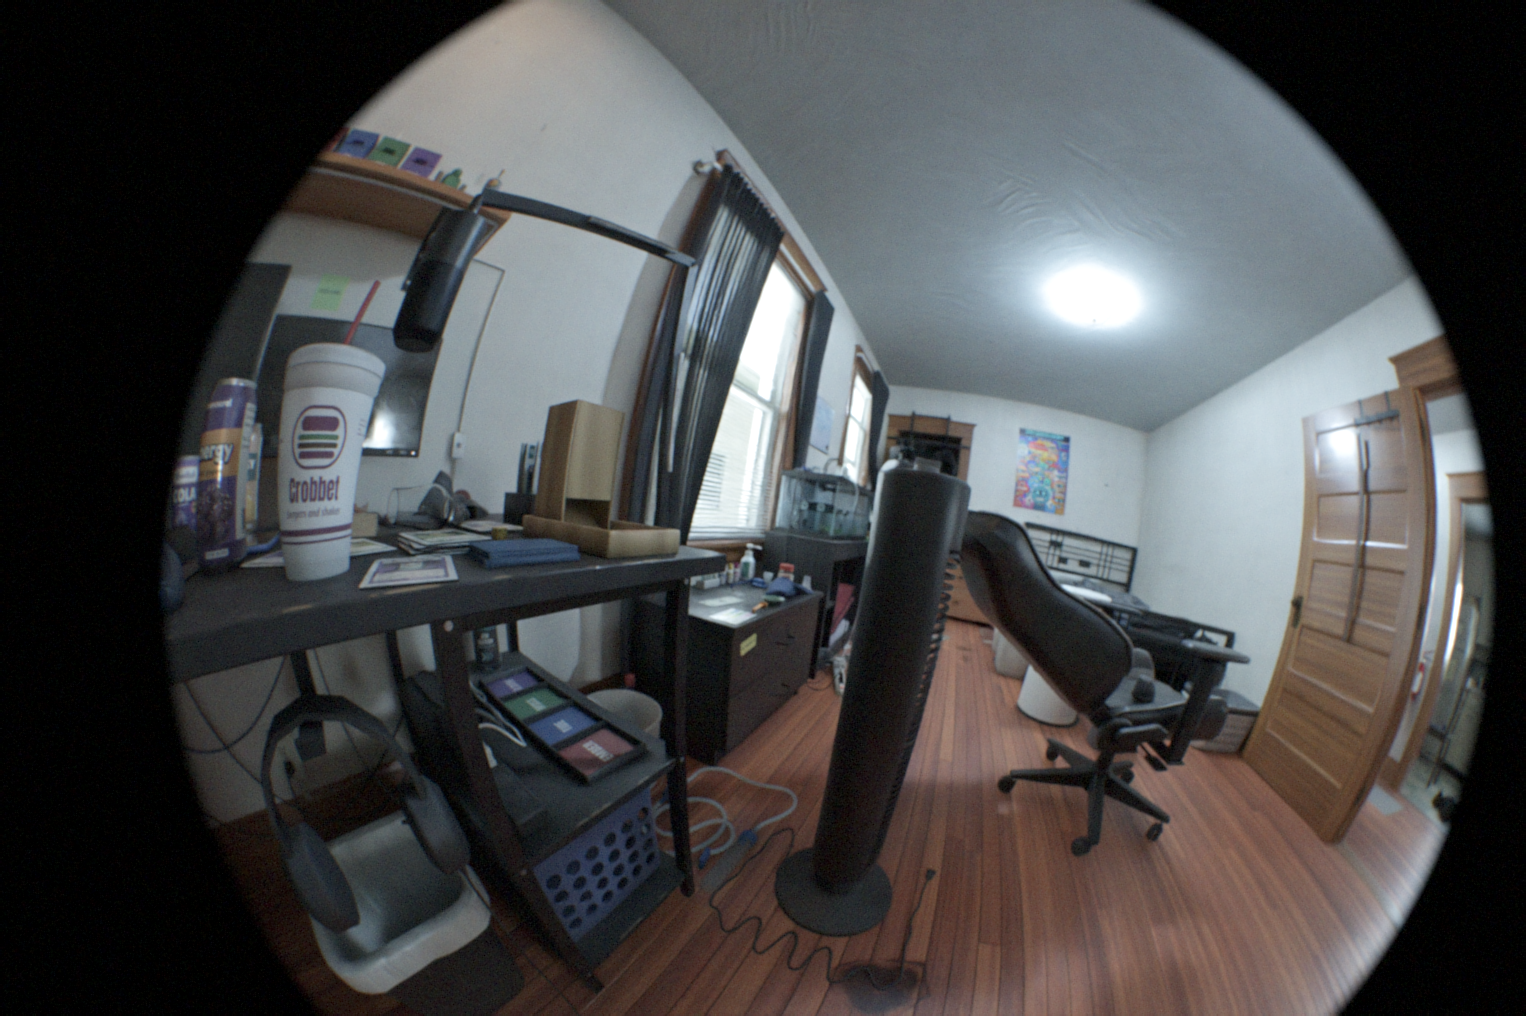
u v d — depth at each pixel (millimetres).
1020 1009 346
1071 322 1846
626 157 530
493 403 594
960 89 451
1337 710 509
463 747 204
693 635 1036
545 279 572
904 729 549
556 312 651
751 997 395
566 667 982
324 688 263
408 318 111
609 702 994
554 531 355
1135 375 2129
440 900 247
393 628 124
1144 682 849
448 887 271
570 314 693
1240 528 1572
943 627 555
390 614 122
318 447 72
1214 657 569
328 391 65
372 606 109
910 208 1250
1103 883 644
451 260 116
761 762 1166
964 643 2965
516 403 655
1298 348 673
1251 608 1400
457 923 169
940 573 506
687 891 596
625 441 1042
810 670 1898
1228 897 403
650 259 842
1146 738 662
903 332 2703
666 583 459
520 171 309
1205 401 1900
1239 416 1470
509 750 410
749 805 951
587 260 652
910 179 1038
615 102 340
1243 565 1526
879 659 531
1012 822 953
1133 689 885
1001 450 3741
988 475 3829
